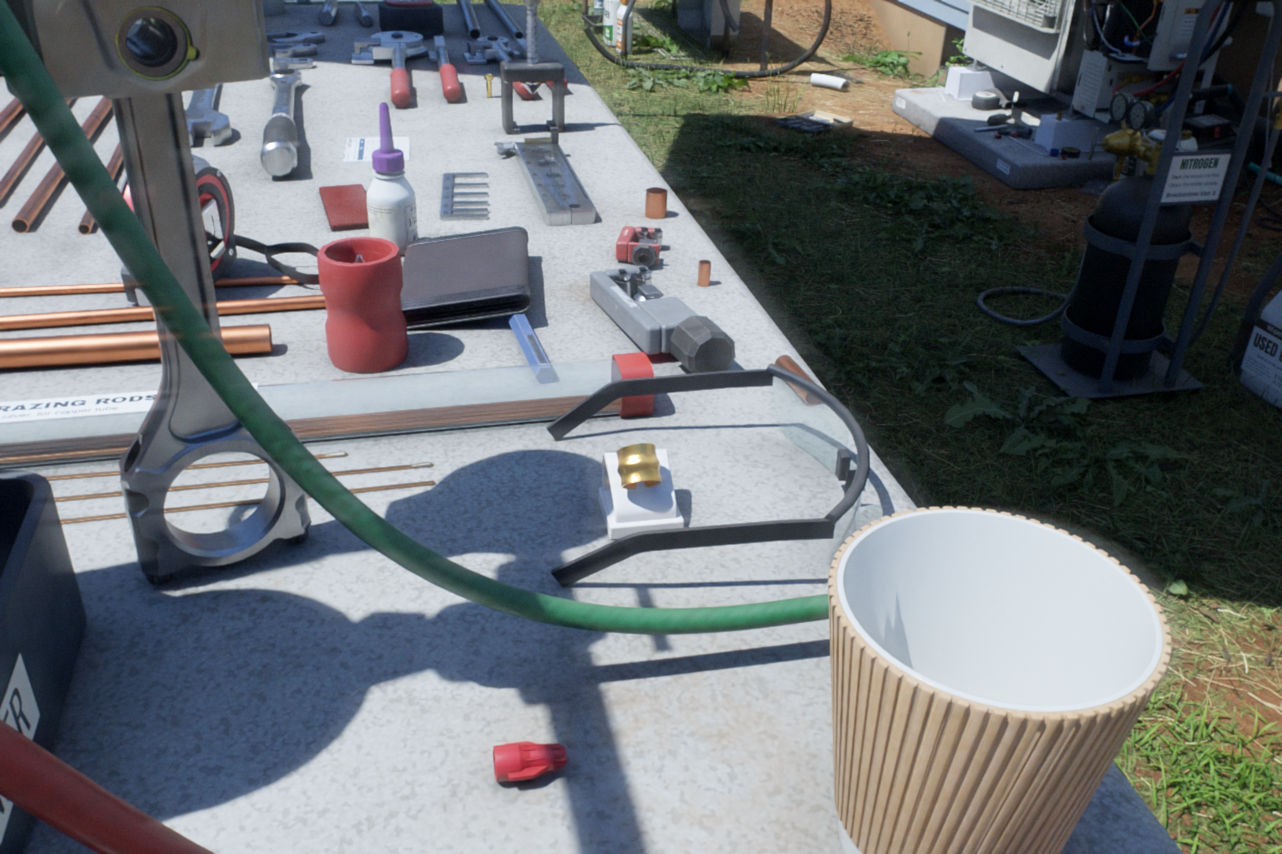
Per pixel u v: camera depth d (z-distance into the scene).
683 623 0.468
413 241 0.863
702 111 4.090
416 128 1.177
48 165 1.038
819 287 2.743
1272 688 1.576
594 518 0.582
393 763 0.437
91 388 0.683
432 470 0.616
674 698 0.472
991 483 1.965
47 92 0.319
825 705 0.471
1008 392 2.310
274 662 0.483
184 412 0.495
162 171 0.447
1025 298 2.724
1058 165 3.424
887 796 0.359
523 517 0.581
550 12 5.574
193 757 0.436
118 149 1.055
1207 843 1.344
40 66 0.317
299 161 1.071
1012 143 3.582
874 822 0.372
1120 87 3.329
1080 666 0.390
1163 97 3.401
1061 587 0.393
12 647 0.398
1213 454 2.120
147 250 0.347
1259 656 1.628
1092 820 0.424
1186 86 1.968
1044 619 0.400
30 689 0.411
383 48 1.402
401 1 1.524
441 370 0.717
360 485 0.602
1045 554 0.394
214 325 0.483
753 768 0.441
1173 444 2.148
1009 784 0.334
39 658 0.426
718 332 0.699
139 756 0.436
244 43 0.418
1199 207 3.237
